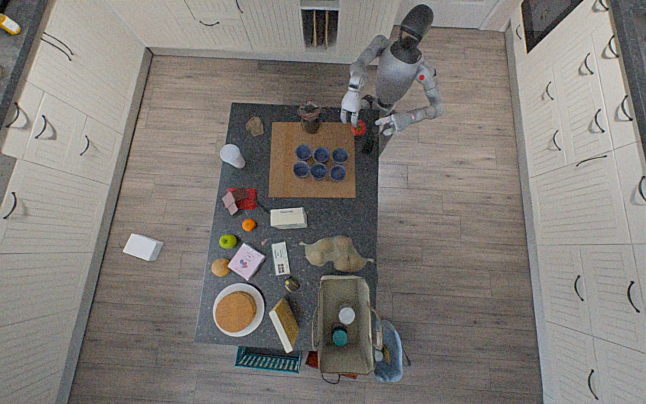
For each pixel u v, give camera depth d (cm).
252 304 99.4
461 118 223.3
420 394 177.8
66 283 166.5
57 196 157.7
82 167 172.4
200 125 223.3
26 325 145.3
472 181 210.9
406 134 220.3
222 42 212.5
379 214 205.4
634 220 126.2
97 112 180.9
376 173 117.6
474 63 235.3
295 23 190.1
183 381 180.4
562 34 173.1
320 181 116.5
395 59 106.8
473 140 218.8
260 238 111.4
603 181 141.5
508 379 179.5
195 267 197.3
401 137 219.7
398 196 208.5
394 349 179.1
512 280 193.8
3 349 135.5
